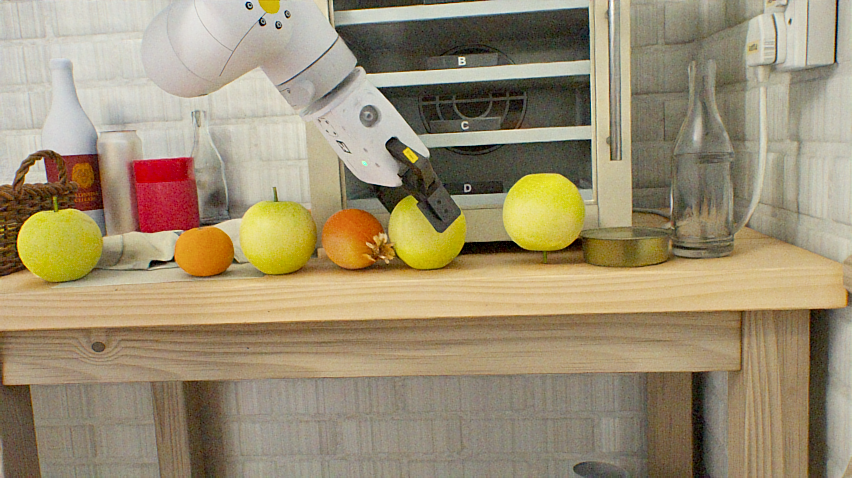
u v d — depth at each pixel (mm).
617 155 770
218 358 800
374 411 1333
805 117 782
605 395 1287
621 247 724
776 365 731
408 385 1320
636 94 1213
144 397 1374
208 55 577
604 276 707
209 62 583
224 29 550
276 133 1279
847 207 696
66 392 1389
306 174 1283
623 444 1296
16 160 1333
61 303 766
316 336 785
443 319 769
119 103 1298
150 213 1140
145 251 908
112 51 1289
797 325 724
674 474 1220
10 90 1318
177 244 793
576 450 1306
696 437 1284
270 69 670
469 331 768
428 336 773
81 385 1385
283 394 1346
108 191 1177
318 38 662
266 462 1370
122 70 1292
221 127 1287
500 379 1302
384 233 790
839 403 730
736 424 771
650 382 1226
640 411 1288
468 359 772
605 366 759
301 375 793
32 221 797
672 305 704
